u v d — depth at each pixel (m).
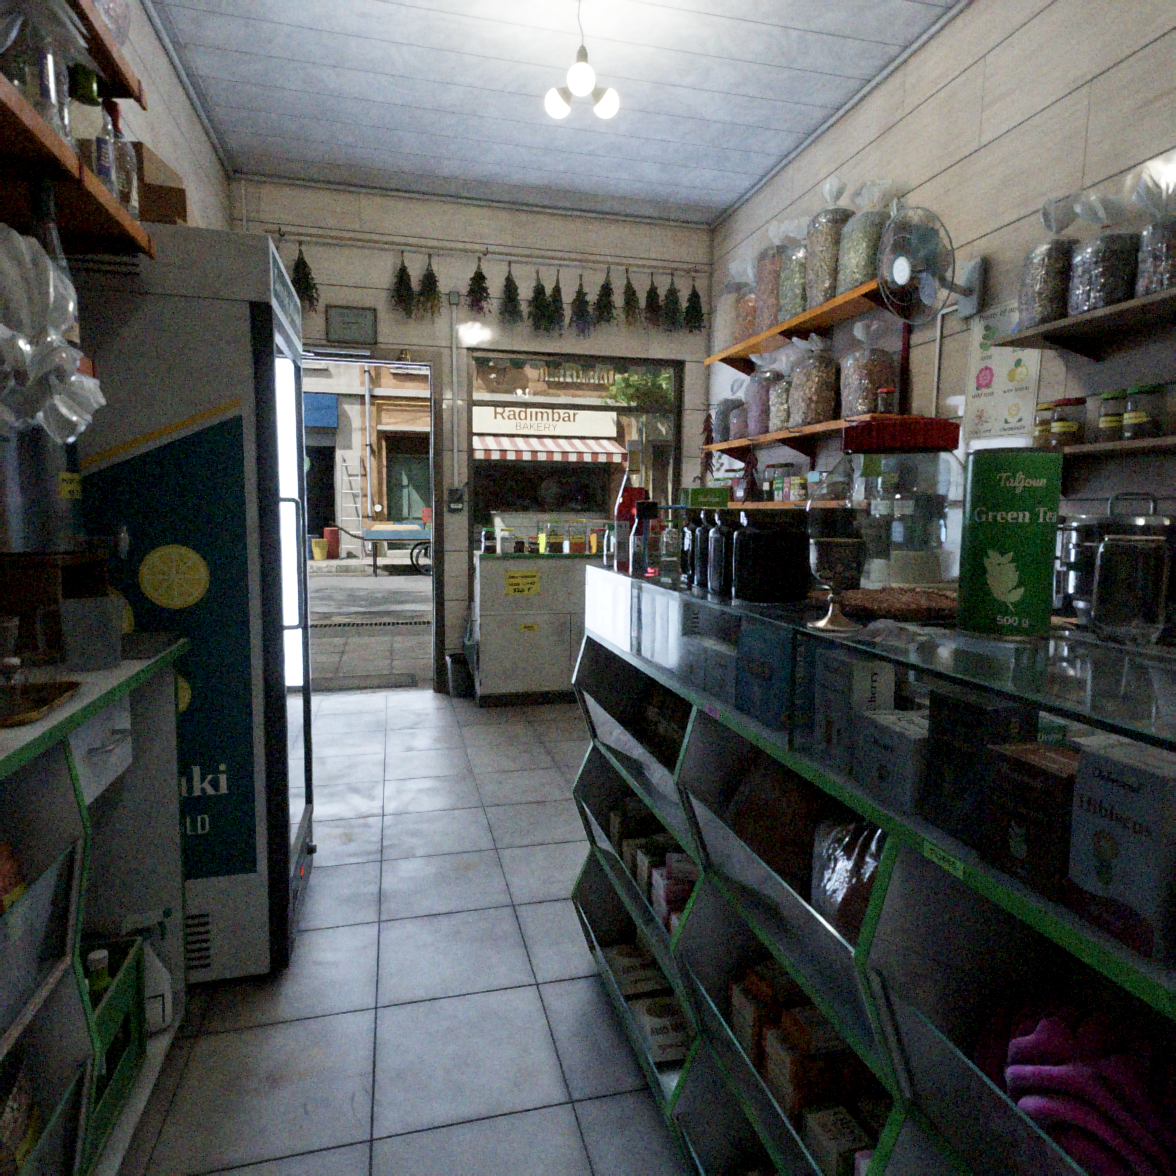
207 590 1.851
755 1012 1.206
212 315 1.797
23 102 1.083
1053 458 0.845
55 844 1.162
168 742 1.754
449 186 4.610
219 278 1.793
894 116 3.348
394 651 6.498
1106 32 2.381
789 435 3.742
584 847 2.775
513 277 4.924
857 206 3.610
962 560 0.905
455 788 3.343
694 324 5.086
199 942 1.924
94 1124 1.372
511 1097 1.608
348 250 4.675
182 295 1.779
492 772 3.552
